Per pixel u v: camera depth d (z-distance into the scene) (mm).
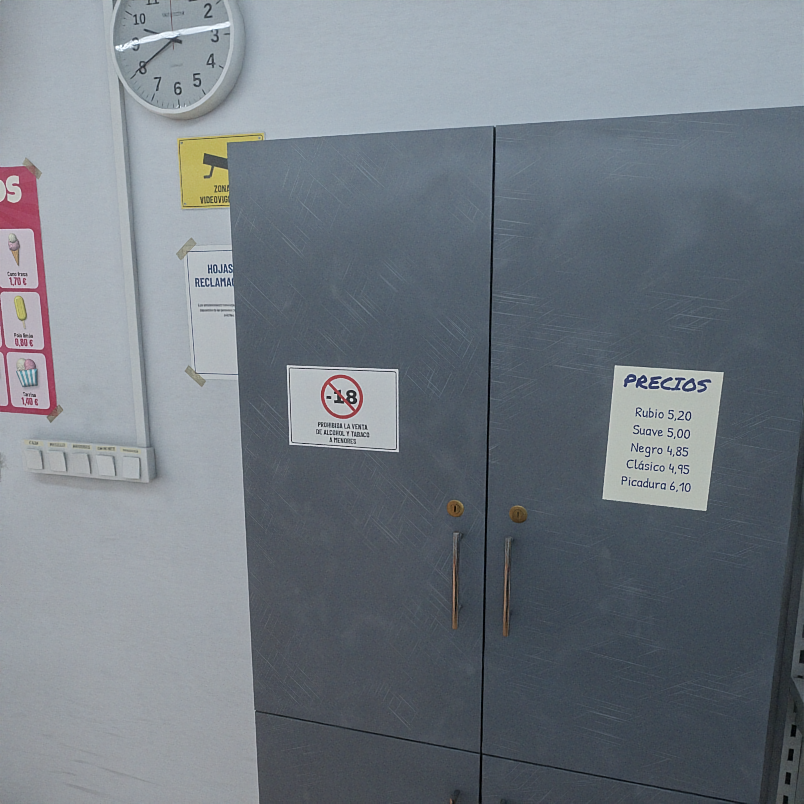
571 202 1005
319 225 1119
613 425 1046
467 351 1089
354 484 1187
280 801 1361
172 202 1515
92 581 1780
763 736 1070
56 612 1834
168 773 1828
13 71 1567
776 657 1333
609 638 1110
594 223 1001
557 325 1042
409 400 1131
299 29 1367
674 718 1105
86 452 1663
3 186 1630
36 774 1970
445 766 1240
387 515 1180
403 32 1313
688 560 1052
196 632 1716
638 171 972
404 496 1165
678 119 946
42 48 1535
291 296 1155
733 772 1094
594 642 1119
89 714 1869
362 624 1234
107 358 1639
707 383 998
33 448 1706
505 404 1087
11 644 1903
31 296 1666
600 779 1160
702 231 963
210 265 1516
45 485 1764
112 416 1666
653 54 1202
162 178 1511
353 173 1087
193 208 1501
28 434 1749
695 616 1065
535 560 1121
